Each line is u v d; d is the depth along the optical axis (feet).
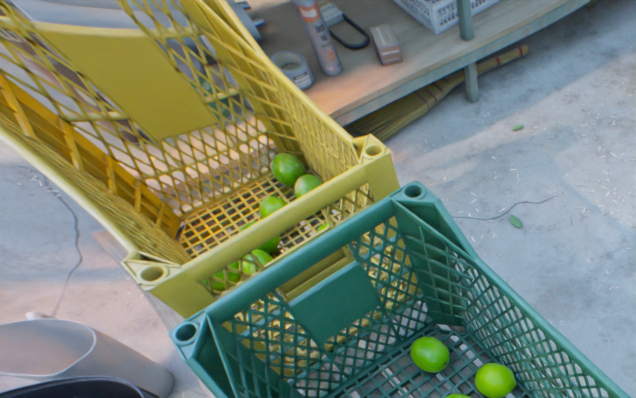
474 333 2.554
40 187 4.606
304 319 1.920
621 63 5.772
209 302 1.804
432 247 1.933
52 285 4.161
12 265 4.224
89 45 2.440
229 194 3.088
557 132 5.149
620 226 4.544
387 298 2.205
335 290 1.927
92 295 4.136
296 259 1.671
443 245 2.011
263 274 1.625
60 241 4.367
